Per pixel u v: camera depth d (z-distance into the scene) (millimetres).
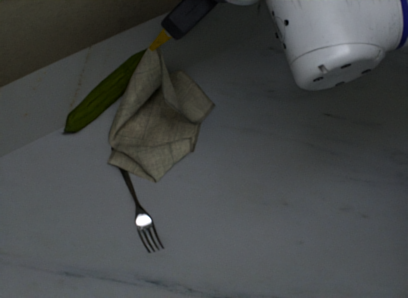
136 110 1252
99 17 1508
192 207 1222
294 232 1206
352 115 1328
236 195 1237
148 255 1176
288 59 888
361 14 860
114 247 1181
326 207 1231
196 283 1155
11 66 1464
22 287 1139
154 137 1281
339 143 1296
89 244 1182
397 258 1187
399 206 1236
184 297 1142
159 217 1211
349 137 1303
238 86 1351
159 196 1231
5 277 1146
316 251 1189
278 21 887
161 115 1307
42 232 1189
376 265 1180
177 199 1229
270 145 1289
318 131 1307
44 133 1286
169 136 1281
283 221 1215
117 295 1139
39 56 1489
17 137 1280
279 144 1291
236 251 1185
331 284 1161
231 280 1159
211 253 1182
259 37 1412
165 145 1235
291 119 1318
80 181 1239
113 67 1364
